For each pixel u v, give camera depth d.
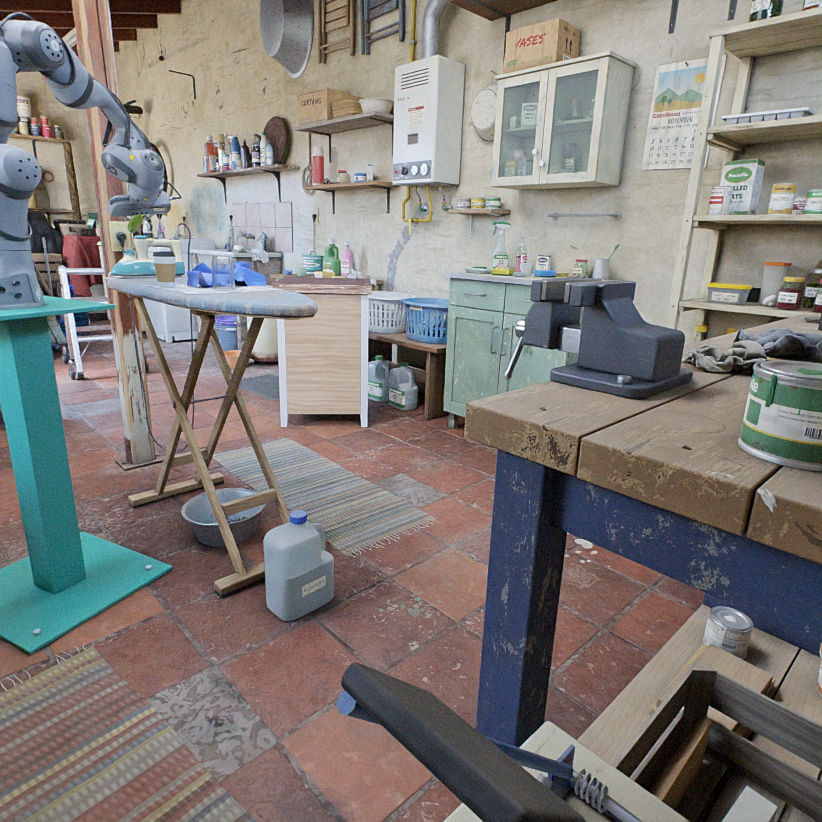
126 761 1.157
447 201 3.518
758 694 0.899
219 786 1.114
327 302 3.012
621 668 1.459
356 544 1.996
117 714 1.268
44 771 1.130
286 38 4.127
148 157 1.755
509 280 2.730
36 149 7.023
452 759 0.196
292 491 2.391
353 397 3.173
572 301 0.705
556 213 2.986
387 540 2.036
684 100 2.449
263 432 3.096
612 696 1.368
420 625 1.597
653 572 1.890
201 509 2.084
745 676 1.118
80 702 1.297
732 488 0.436
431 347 3.236
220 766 1.159
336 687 1.369
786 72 2.180
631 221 2.712
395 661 1.461
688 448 0.503
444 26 3.305
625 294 0.748
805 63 2.133
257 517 2.008
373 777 1.144
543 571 0.635
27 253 1.448
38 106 6.941
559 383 0.723
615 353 0.708
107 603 1.628
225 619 1.596
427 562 1.907
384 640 1.534
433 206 3.609
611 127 2.563
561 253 3.011
